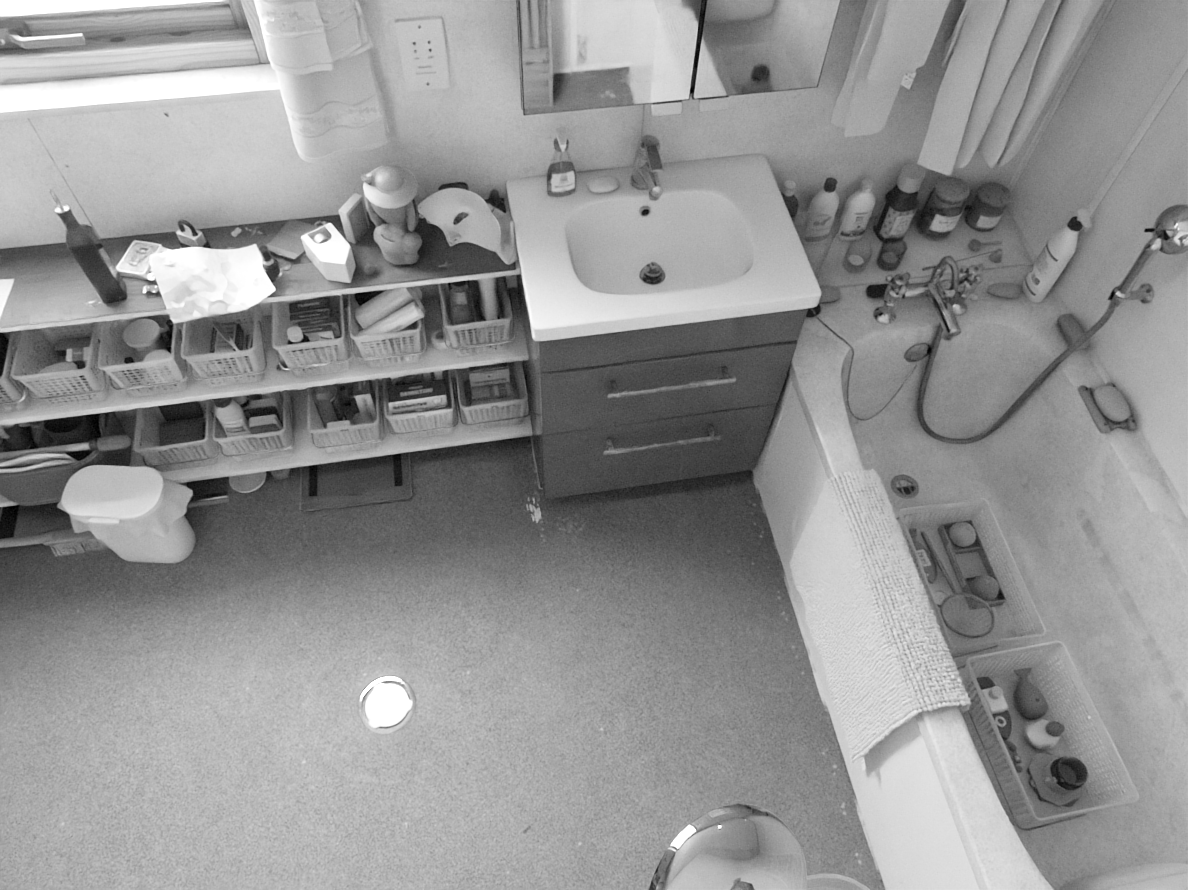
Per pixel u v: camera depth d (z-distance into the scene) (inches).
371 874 79.73
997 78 72.07
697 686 89.21
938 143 77.08
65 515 97.47
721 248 81.38
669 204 80.64
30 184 72.53
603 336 74.23
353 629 91.73
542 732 86.61
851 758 79.14
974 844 61.03
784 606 93.93
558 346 74.29
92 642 90.26
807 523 82.34
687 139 80.18
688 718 87.53
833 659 80.20
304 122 68.65
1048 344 84.42
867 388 90.49
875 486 75.09
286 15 59.21
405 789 83.62
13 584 93.33
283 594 93.54
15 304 73.83
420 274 76.63
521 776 84.43
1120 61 75.77
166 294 73.51
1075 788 76.15
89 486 86.62
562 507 99.67
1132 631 78.31
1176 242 68.91
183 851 80.38
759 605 93.92
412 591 94.05
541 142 77.69
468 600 93.66
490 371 99.09
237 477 100.34
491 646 91.08
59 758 84.28
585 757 85.43
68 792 82.73
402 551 96.42
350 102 68.71
